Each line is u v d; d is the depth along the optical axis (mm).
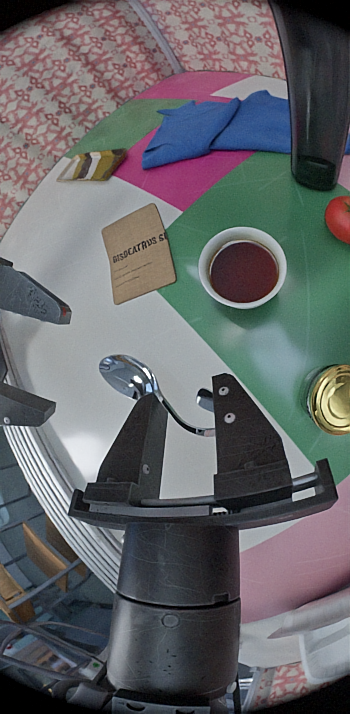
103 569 242
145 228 270
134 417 151
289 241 212
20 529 1733
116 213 311
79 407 305
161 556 60
